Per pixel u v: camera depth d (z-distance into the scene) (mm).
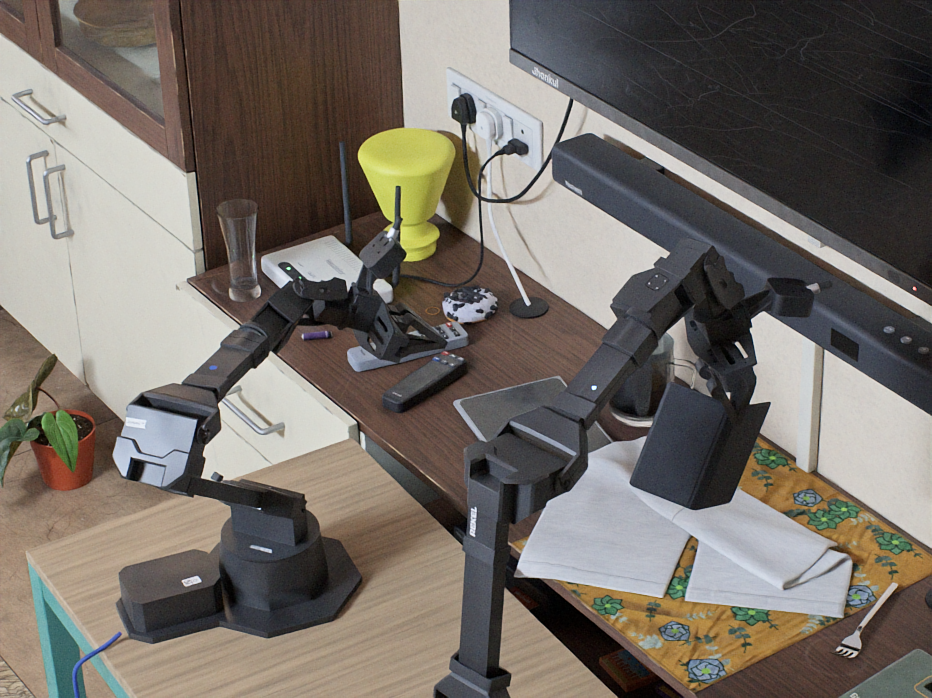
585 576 3060
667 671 2903
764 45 2890
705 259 2571
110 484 4254
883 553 3091
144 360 4093
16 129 4250
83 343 4318
